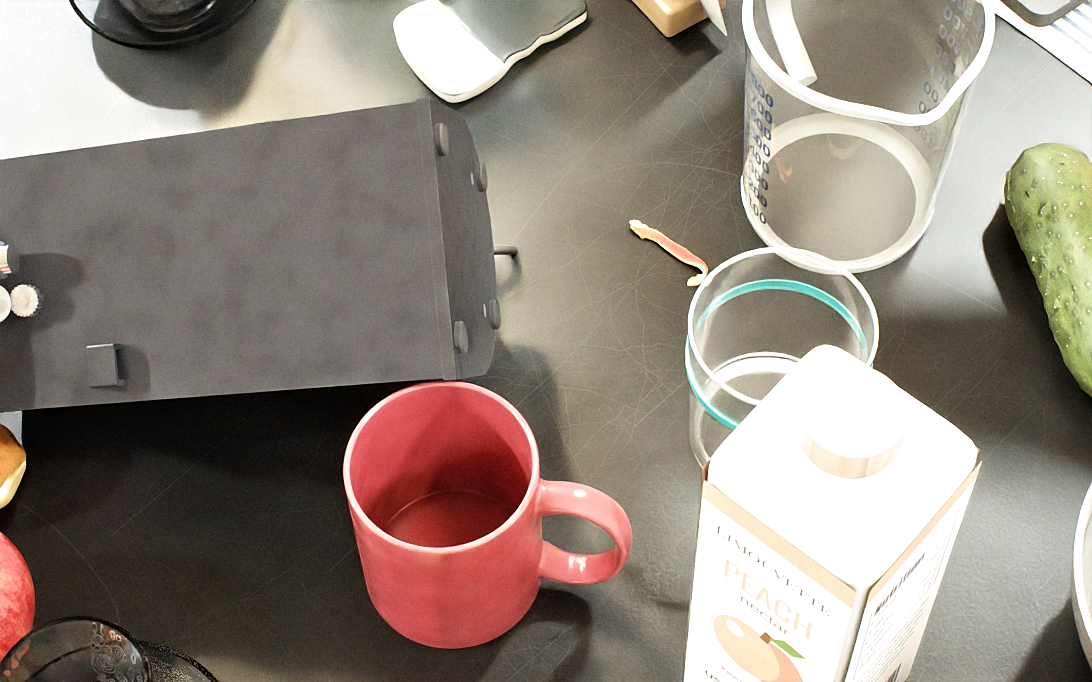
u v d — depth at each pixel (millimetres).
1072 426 938
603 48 1070
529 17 1070
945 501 693
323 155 844
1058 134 1031
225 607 899
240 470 936
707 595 771
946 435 694
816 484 677
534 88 1056
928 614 810
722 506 706
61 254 863
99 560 913
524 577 861
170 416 953
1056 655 877
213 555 913
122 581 907
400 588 842
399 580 835
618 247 1000
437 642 879
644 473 930
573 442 940
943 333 968
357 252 841
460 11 1074
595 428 944
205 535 919
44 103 1058
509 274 992
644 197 1016
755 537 704
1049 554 903
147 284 856
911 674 874
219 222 851
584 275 991
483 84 1051
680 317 976
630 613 893
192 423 951
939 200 1010
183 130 1046
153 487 933
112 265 859
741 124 1040
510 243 1003
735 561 730
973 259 991
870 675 782
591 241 1002
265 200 848
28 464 941
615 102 1049
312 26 1083
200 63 1071
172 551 915
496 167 1028
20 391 866
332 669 882
